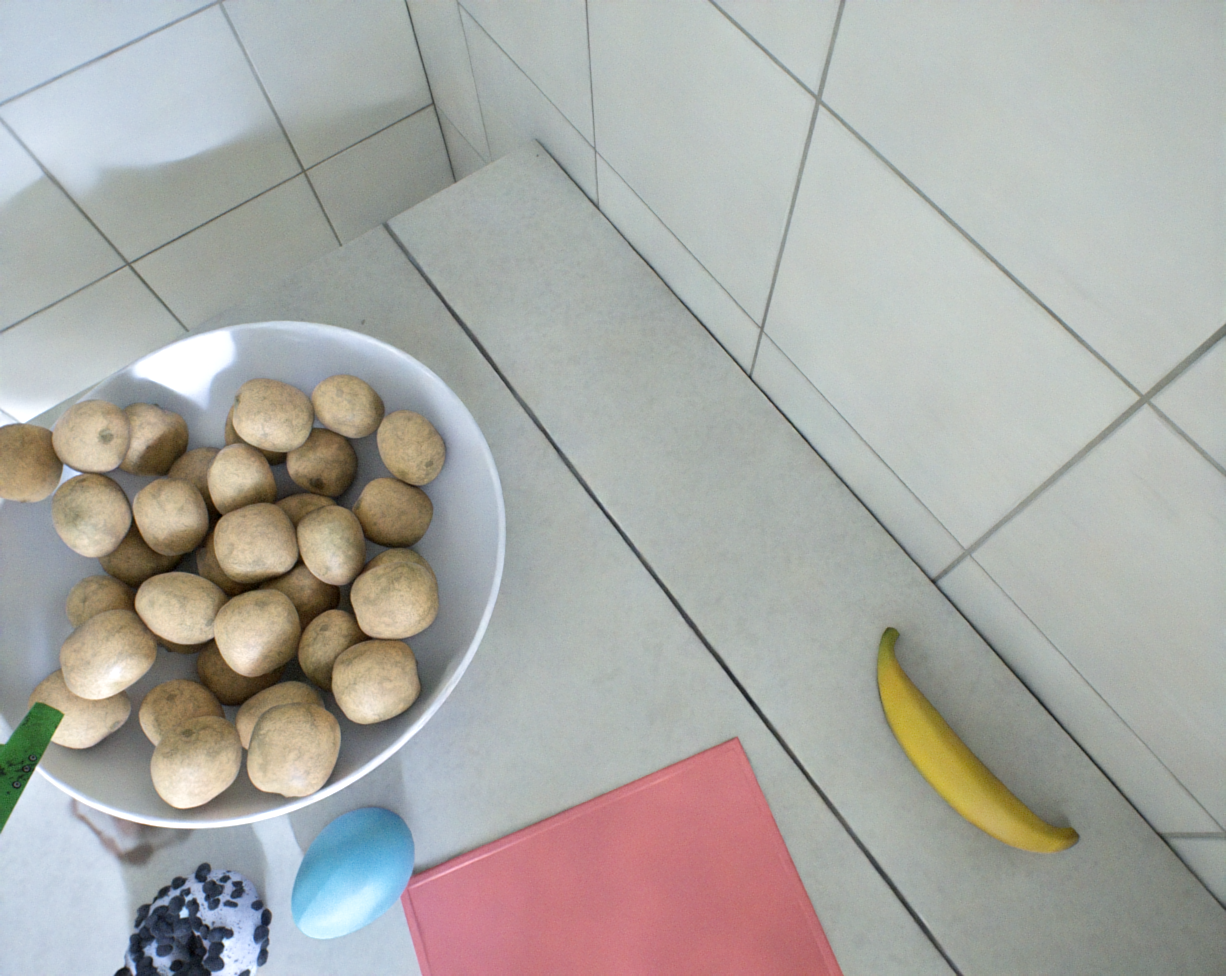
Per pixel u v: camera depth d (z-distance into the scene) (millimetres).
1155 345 326
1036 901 511
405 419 558
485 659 574
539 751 551
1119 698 480
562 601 587
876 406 523
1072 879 515
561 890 518
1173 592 395
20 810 545
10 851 536
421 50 878
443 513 591
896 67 356
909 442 514
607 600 587
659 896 516
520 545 603
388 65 875
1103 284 330
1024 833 502
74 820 542
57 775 491
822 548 597
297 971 507
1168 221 293
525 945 508
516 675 569
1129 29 267
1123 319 332
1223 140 262
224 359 611
